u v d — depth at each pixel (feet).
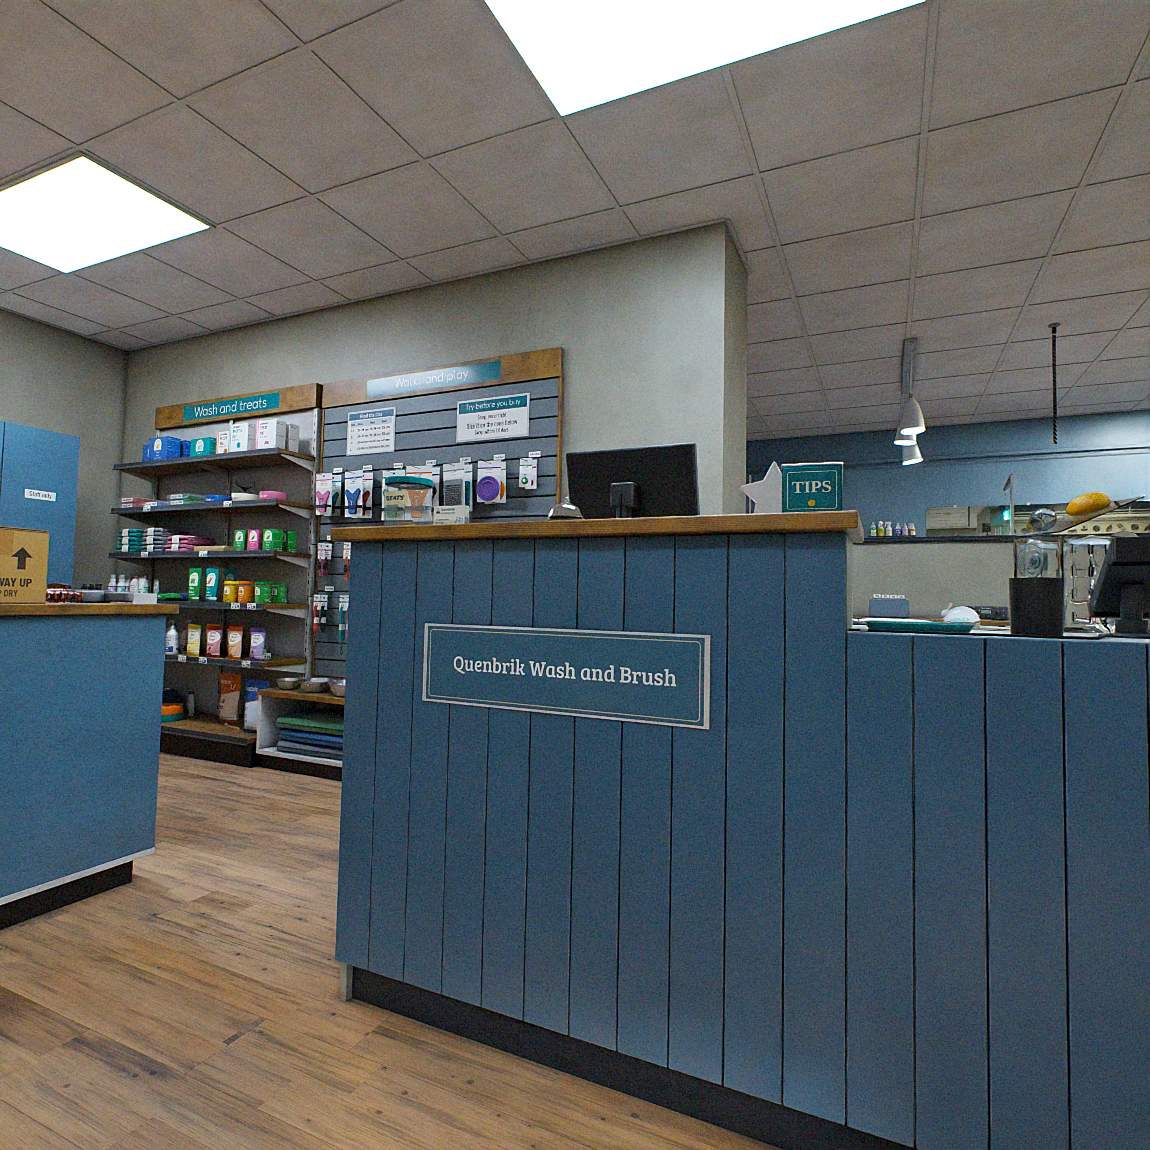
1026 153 8.493
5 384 13.920
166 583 14.885
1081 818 3.207
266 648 13.014
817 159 8.664
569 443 11.018
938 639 3.500
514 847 4.479
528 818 4.465
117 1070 4.318
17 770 6.091
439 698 4.780
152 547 13.832
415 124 8.200
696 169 8.943
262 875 7.337
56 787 6.377
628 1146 3.802
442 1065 4.427
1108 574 3.703
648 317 10.552
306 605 12.925
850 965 3.591
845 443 22.468
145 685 7.145
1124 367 15.911
